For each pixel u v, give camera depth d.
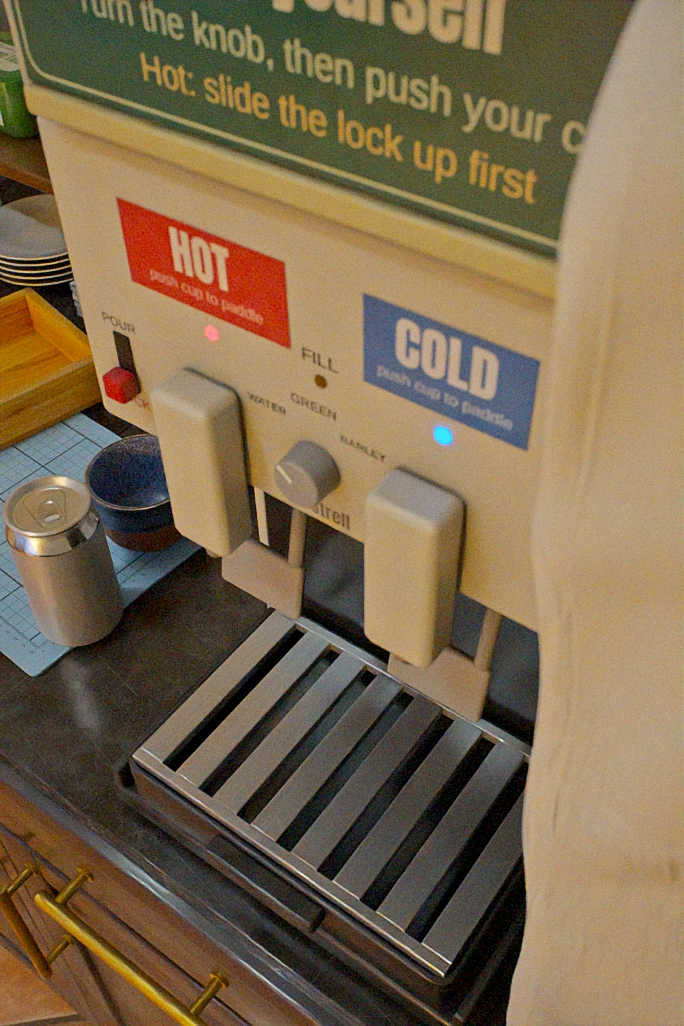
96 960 1.057
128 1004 1.092
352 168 0.312
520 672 0.603
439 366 0.349
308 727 0.640
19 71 0.974
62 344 1.008
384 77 0.286
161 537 0.812
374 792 0.607
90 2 0.337
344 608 0.680
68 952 1.115
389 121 0.293
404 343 0.352
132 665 0.768
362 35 0.282
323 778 0.614
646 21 0.182
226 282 0.390
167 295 0.418
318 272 0.357
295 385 0.403
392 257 0.333
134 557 0.840
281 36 0.298
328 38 0.289
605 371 0.214
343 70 0.292
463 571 0.409
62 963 1.190
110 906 0.840
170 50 0.328
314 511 0.447
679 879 0.322
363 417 0.390
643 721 0.286
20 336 1.043
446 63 0.271
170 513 0.797
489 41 0.260
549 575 0.263
